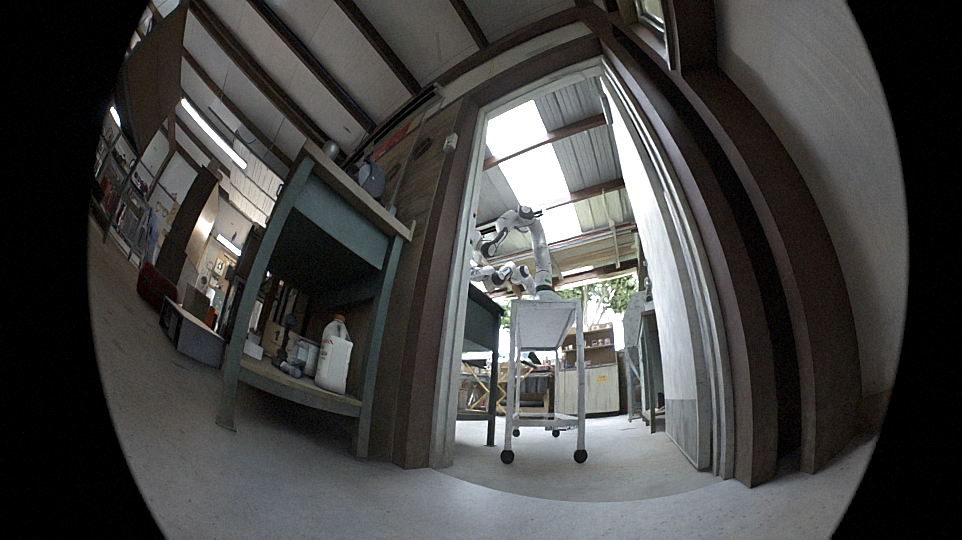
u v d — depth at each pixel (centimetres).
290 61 249.4
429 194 130.9
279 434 46.8
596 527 32.8
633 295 295.7
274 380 46.0
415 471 67.4
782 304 34.3
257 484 18.0
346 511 28.1
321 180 77.2
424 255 108.8
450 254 117.4
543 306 129.4
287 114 328.7
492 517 41.6
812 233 21.0
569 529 34.1
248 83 246.8
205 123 173.7
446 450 80.9
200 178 131.6
